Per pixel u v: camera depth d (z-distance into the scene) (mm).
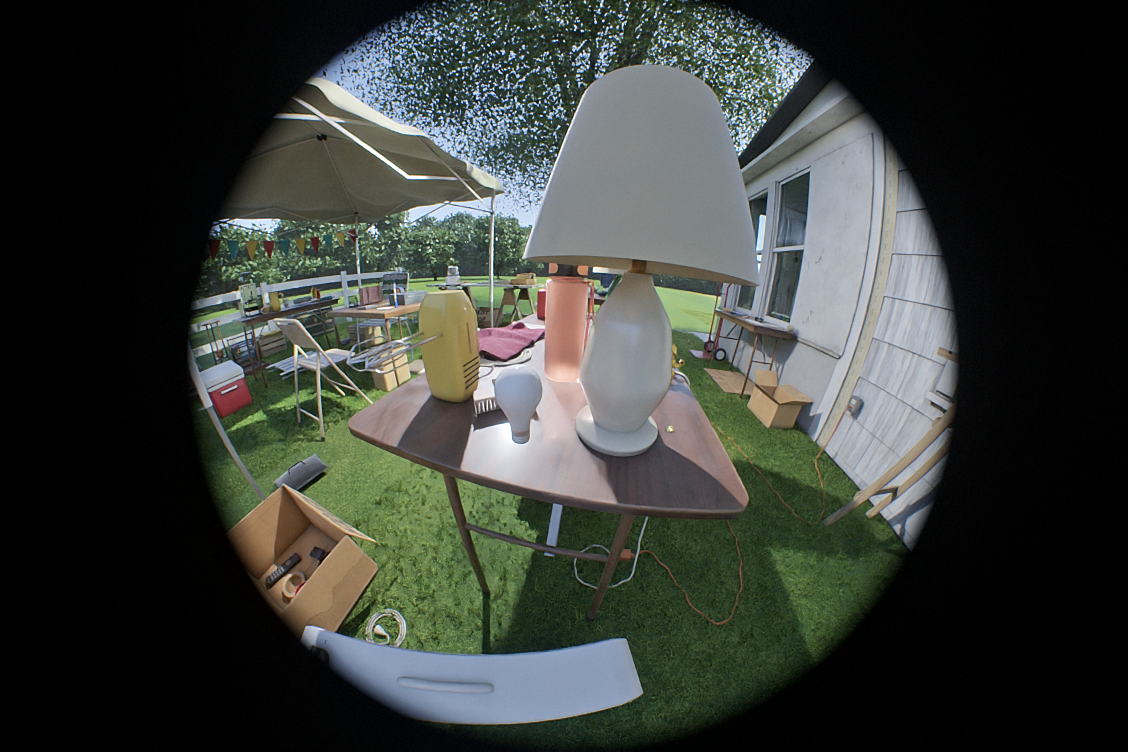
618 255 152
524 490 244
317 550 504
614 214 151
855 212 933
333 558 397
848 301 1119
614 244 152
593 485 254
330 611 307
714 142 137
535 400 272
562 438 330
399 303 1640
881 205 712
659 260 145
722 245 145
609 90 143
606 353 269
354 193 1856
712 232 143
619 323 258
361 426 292
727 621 480
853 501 621
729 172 144
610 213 152
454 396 379
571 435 338
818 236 1359
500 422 353
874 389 907
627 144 142
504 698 137
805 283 1587
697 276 339
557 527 459
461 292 360
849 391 1113
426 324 334
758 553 688
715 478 260
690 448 317
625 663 189
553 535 453
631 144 141
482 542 771
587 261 384
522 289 4130
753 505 937
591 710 132
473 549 501
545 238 188
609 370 268
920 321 588
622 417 290
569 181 171
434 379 368
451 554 691
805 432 1491
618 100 140
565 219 172
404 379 1927
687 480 260
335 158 1280
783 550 675
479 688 140
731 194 145
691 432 354
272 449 857
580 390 471
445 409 369
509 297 3478
